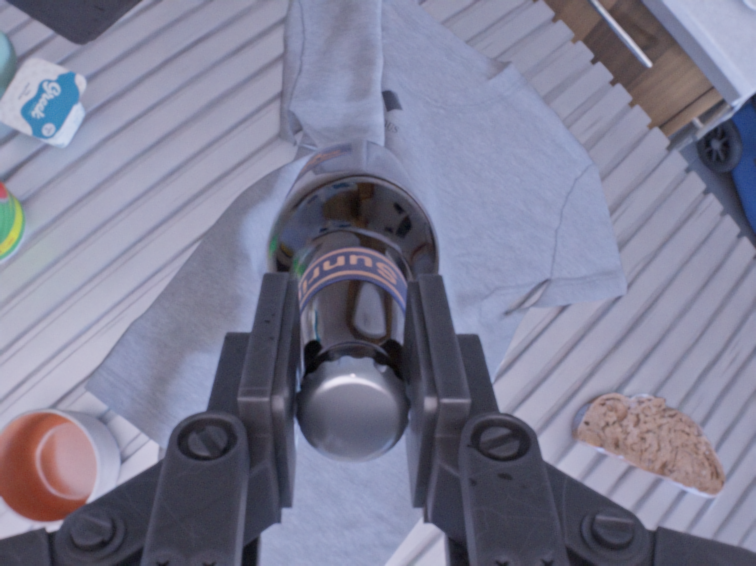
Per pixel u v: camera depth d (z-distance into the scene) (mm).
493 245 576
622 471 558
